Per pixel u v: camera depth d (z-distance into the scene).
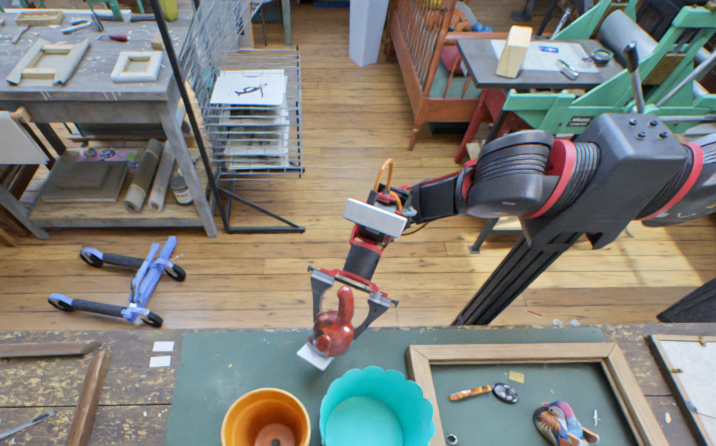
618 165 0.373
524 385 0.596
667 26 2.174
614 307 1.805
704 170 0.396
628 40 1.221
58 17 1.503
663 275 1.917
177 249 1.958
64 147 2.126
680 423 0.571
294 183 2.254
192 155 2.120
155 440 0.545
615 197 0.411
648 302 1.824
